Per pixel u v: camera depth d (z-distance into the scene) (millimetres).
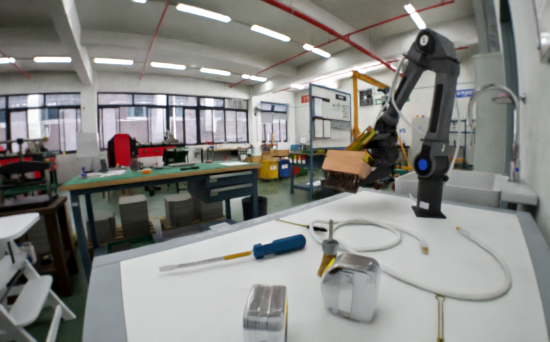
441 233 394
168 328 199
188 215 2510
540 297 168
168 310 226
